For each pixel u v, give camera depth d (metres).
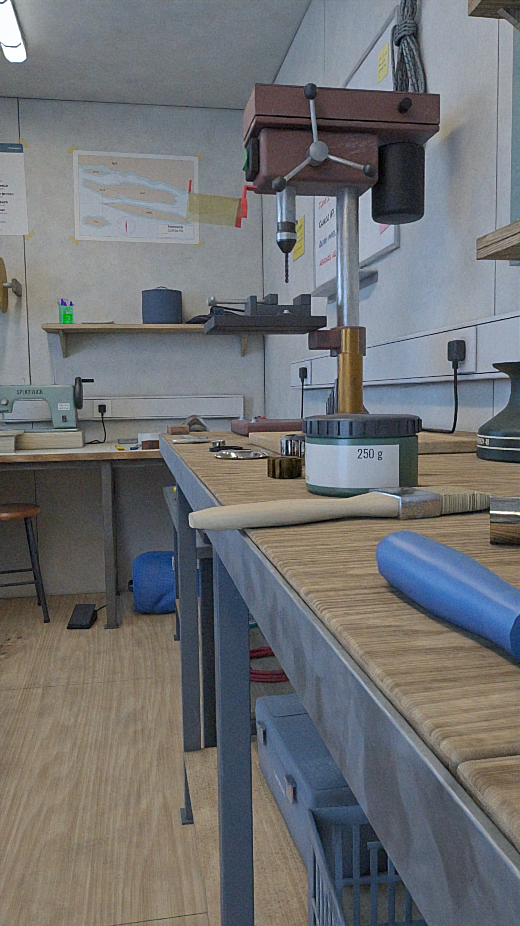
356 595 0.287
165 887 1.440
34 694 2.391
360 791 0.212
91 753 1.988
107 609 3.057
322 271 2.516
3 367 3.460
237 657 0.887
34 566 3.377
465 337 1.363
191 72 3.130
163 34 2.798
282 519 0.436
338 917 0.819
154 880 1.461
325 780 1.214
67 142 3.420
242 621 0.884
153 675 2.538
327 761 1.277
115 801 1.749
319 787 1.193
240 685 0.891
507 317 1.229
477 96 1.399
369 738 0.202
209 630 1.773
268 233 3.468
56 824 1.659
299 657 0.286
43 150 3.405
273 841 1.308
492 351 1.283
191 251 3.564
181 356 3.600
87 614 3.120
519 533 0.366
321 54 2.465
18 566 3.554
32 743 2.051
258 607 0.378
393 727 0.182
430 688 0.195
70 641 2.907
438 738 0.168
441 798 0.154
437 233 1.597
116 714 2.230
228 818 0.903
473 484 0.626
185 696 1.633
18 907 1.390
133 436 3.594
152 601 3.193
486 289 1.388
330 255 2.412
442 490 0.483
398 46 1.700
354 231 1.472
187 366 3.610
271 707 1.502
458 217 1.495
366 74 2.004
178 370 3.604
